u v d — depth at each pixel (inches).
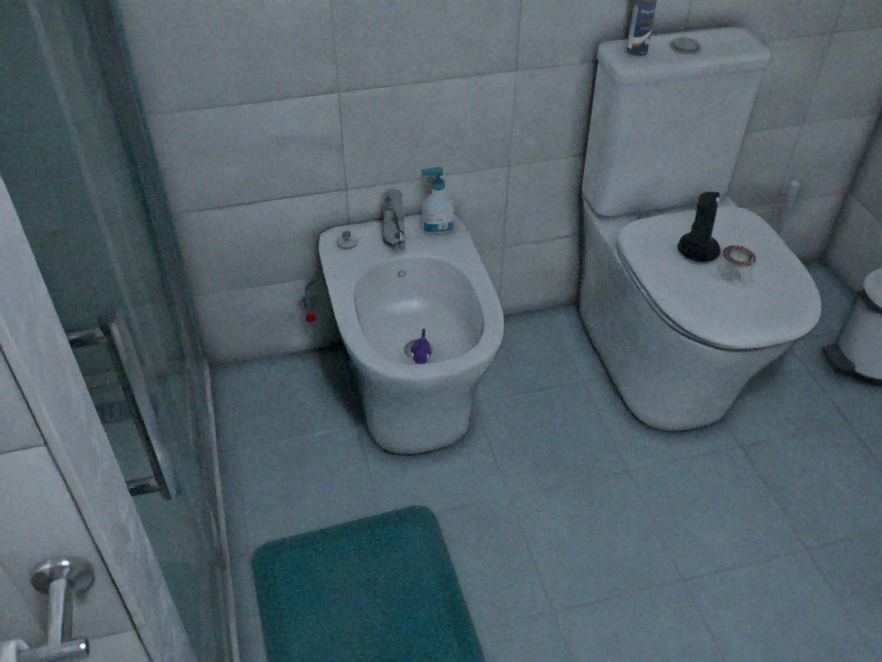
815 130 91.70
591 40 77.53
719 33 78.33
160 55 68.54
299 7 68.82
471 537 78.20
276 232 82.82
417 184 83.26
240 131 74.75
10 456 22.77
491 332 73.78
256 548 76.85
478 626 72.23
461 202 86.09
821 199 99.04
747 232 80.18
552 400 89.76
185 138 73.88
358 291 78.99
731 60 74.99
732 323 71.65
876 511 80.73
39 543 25.43
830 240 104.16
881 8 83.28
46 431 22.37
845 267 102.36
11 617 27.48
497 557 76.80
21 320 21.19
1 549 25.18
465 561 76.48
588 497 81.40
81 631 29.01
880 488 82.56
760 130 89.81
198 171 76.31
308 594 73.37
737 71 75.79
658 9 77.16
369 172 80.94
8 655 24.12
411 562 75.65
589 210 85.40
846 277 102.50
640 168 80.67
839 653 71.00
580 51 78.00
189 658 37.69
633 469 83.74
